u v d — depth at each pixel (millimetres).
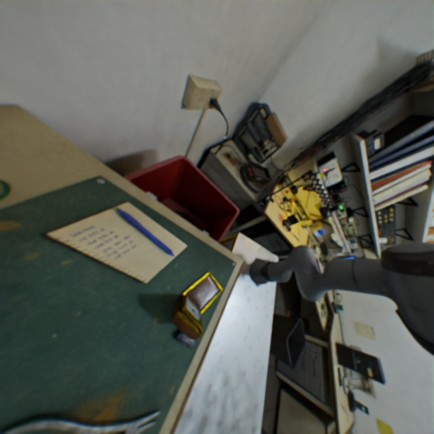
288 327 1231
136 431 172
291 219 1098
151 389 197
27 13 136
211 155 859
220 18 288
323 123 938
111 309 187
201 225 681
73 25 161
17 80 161
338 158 1088
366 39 642
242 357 509
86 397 156
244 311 575
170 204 586
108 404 166
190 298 271
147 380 196
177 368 227
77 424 143
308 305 2150
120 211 211
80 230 180
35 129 178
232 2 282
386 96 688
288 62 766
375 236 1273
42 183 171
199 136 655
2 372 126
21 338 136
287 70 791
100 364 169
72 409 147
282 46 592
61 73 182
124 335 190
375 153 781
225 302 336
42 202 167
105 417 162
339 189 1091
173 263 264
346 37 652
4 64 147
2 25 131
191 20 250
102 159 336
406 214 1287
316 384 1146
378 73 708
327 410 1038
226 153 913
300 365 1305
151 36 224
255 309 630
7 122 163
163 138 455
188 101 382
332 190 1069
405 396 1112
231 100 619
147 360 202
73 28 162
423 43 609
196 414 357
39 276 152
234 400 444
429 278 176
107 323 181
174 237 271
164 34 235
